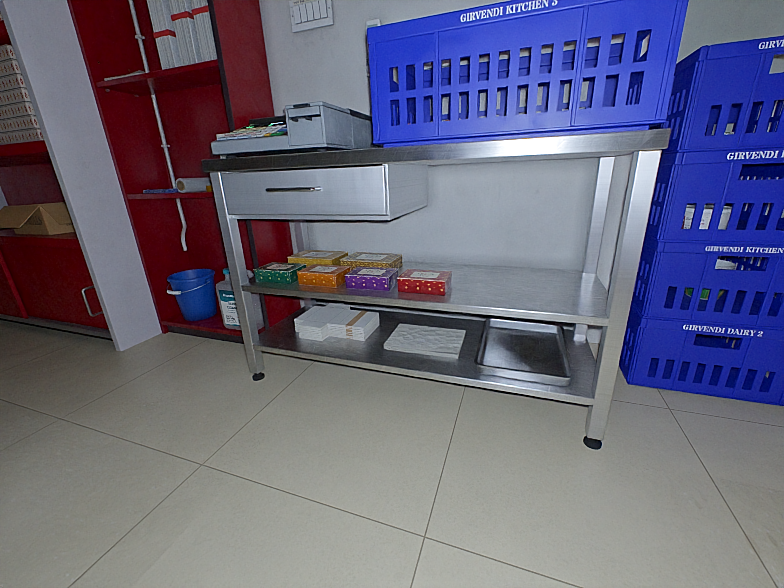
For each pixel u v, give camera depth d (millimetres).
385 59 770
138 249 1542
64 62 1254
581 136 673
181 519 749
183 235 1575
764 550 645
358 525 721
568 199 1106
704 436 919
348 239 1424
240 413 1082
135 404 1146
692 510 725
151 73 1227
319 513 750
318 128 859
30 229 1550
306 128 870
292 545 687
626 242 720
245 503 780
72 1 1243
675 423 969
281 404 1117
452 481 815
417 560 652
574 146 682
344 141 953
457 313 1365
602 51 642
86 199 1350
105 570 656
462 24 698
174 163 1594
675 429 947
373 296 977
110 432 1021
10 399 1200
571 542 672
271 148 922
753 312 1048
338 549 676
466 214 1230
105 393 1213
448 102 1134
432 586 610
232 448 942
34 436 1017
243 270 1136
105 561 671
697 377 1141
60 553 689
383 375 1255
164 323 1648
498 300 910
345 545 683
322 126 854
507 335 1186
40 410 1135
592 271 1104
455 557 654
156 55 1442
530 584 607
